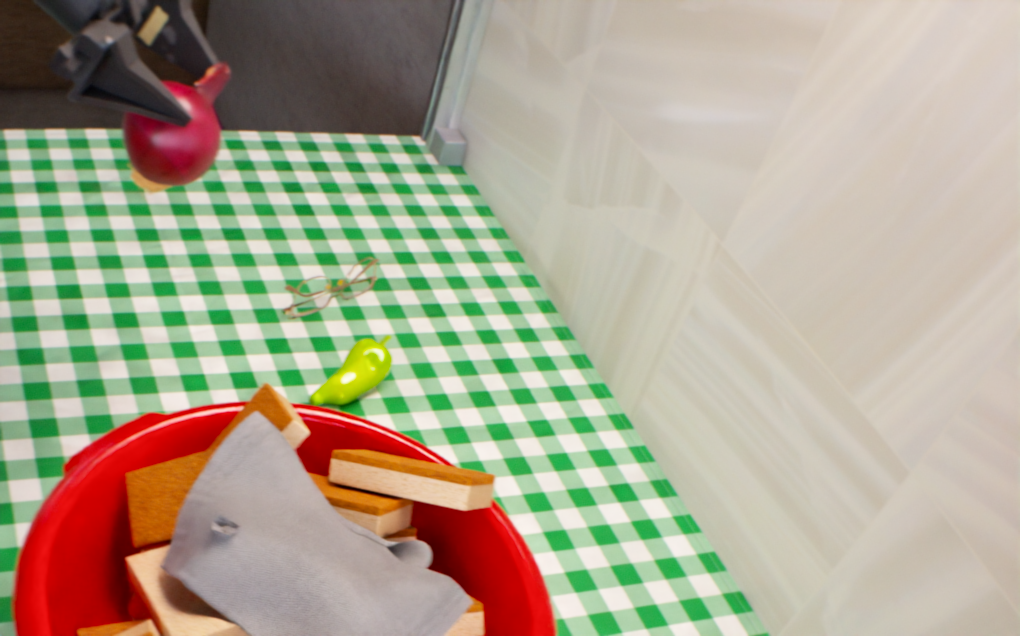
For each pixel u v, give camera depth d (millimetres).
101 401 994
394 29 1730
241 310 1129
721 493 1018
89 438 959
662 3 989
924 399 778
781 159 880
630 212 1095
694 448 1048
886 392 812
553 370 1177
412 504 803
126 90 706
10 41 2749
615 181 1112
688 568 1015
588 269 1183
